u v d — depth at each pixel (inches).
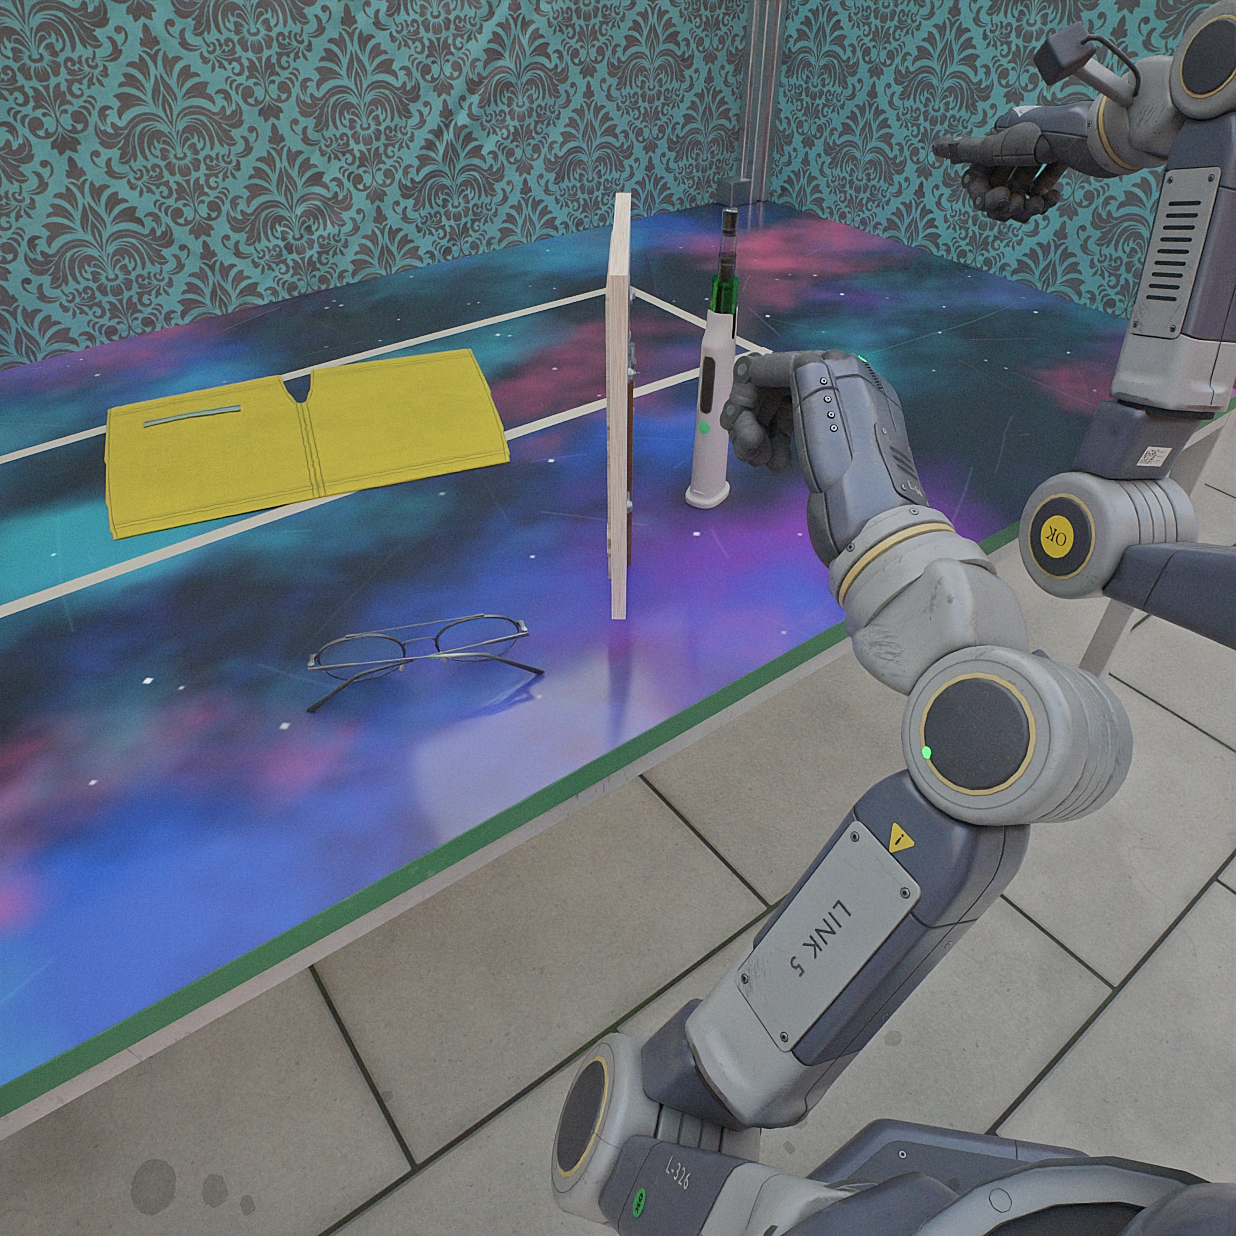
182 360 34.90
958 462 28.29
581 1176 16.12
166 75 32.49
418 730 19.39
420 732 19.34
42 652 21.39
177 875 16.50
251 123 35.21
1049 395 32.12
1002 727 11.52
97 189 33.20
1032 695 11.39
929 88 41.15
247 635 21.86
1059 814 12.01
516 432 29.86
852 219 48.07
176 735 19.27
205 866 16.66
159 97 32.76
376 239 41.12
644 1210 13.91
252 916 15.84
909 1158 31.60
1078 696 11.66
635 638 21.72
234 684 20.51
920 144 42.79
